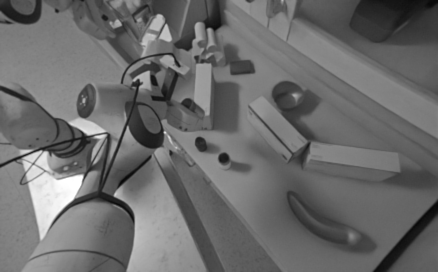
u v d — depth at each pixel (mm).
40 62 2420
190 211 1529
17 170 1981
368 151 784
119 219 341
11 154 2041
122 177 540
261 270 1568
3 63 2436
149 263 900
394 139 879
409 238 857
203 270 876
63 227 314
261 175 902
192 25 1169
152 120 509
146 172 1041
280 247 803
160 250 913
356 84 418
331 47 408
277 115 861
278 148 887
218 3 1185
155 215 965
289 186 879
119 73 2315
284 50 1028
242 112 1020
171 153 1906
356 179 874
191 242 915
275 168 909
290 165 910
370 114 896
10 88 789
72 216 326
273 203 858
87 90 474
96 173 498
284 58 1034
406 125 827
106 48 1174
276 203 858
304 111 999
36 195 1039
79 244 297
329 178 881
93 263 291
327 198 854
